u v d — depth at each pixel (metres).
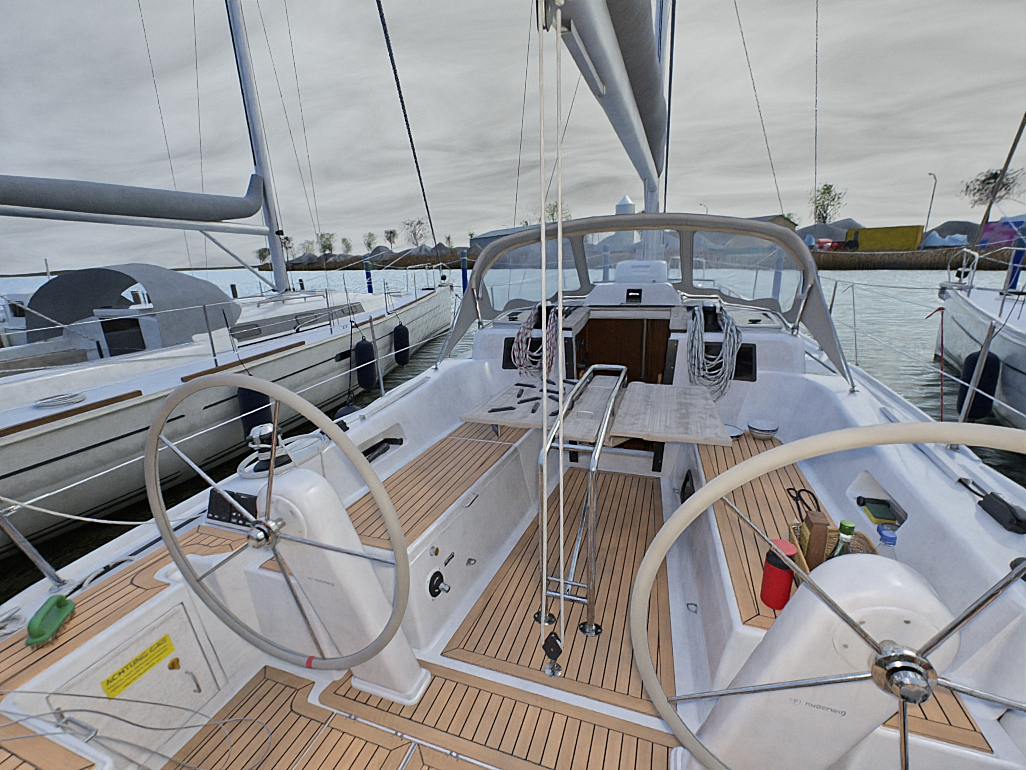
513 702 1.438
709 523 1.747
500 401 2.147
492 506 2.187
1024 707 0.740
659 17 4.419
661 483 2.782
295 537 1.241
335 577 1.347
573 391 1.986
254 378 1.120
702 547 1.753
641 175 3.699
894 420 1.948
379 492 1.076
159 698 1.316
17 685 1.068
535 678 1.517
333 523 1.343
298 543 1.339
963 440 0.657
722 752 1.083
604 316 3.332
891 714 0.902
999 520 1.301
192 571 1.466
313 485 1.338
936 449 1.678
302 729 1.378
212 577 1.510
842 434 0.713
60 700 1.122
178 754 1.319
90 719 1.170
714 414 1.875
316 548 1.328
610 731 1.340
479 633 1.708
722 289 4.711
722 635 1.320
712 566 1.572
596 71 1.572
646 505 2.534
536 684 1.502
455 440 2.584
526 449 2.603
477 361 3.076
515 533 2.330
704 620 1.523
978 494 1.425
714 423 1.777
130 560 1.603
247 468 2.210
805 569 1.268
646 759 1.262
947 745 0.933
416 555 1.647
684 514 0.832
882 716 0.907
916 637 0.820
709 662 1.383
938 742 0.938
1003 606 1.037
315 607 1.438
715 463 2.189
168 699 1.336
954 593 1.163
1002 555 1.159
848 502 1.731
